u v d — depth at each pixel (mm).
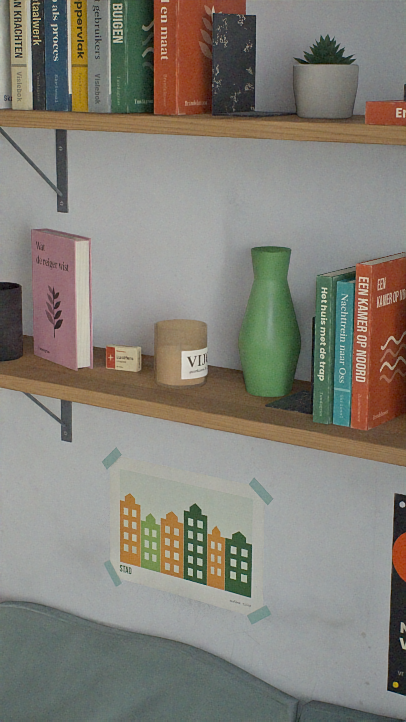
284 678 2075
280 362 1840
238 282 1995
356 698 2004
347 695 2012
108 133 2087
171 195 2038
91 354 2017
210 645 2149
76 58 1866
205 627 2149
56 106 1895
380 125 1563
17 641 2252
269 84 1905
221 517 2090
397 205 1823
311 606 2022
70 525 2282
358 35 1812
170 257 2060
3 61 1958
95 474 2228
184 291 2056
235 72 1805
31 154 2186
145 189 2065
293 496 2006
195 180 2008
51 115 1846
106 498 2223
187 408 1801
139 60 1838
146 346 2118
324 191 1884
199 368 1906
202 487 2101
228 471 2068
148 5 1838
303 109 1714
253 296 1844
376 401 1708
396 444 1639
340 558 1977
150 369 2021
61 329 2030
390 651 1953
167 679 2085
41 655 2216
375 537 1935
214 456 2078
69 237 2009
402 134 1548
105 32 1822
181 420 1809
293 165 1906
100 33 1827
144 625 2224
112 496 2214
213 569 2117
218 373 1998
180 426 2107
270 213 1942
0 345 2057
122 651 2144
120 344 2148
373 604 1958
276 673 2082
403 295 1731
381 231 1844
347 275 1714
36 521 2327
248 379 1864
